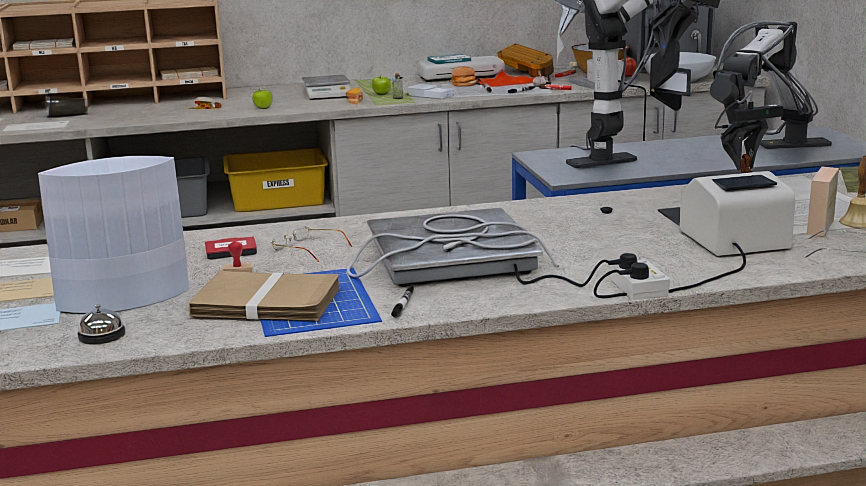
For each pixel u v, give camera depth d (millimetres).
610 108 2897
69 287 2023
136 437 1916
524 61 4424
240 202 4070
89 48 4038
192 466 1963
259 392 1943
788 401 2204
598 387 2090
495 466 2089
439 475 2064
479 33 4596
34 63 4231
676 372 2117
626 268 2071
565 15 4159
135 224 2007
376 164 4042
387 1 4468
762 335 2137
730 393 2166
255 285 2068
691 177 2856
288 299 1989
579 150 3124
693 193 2291
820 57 3970
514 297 2048
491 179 4161
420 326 1936
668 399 2139
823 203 2305
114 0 4218
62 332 1956
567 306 1996
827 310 2151
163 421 1922
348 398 1986
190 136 4460
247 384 1933
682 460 2087
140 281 2045
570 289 2078
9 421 1860
